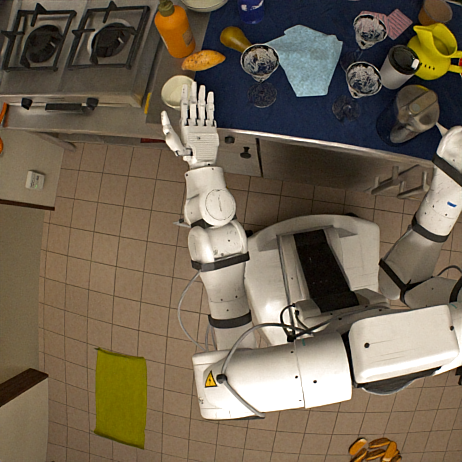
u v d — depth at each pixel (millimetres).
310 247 1214
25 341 1675
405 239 694
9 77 999
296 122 913
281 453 1644
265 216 1704
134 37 976
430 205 626
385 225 1700
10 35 950
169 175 1715
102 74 996
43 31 935
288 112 914
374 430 1648
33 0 1013
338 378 421
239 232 718
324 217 1380
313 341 462
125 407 1655
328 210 1704
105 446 1644
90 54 1001
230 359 466
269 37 925
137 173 1716
